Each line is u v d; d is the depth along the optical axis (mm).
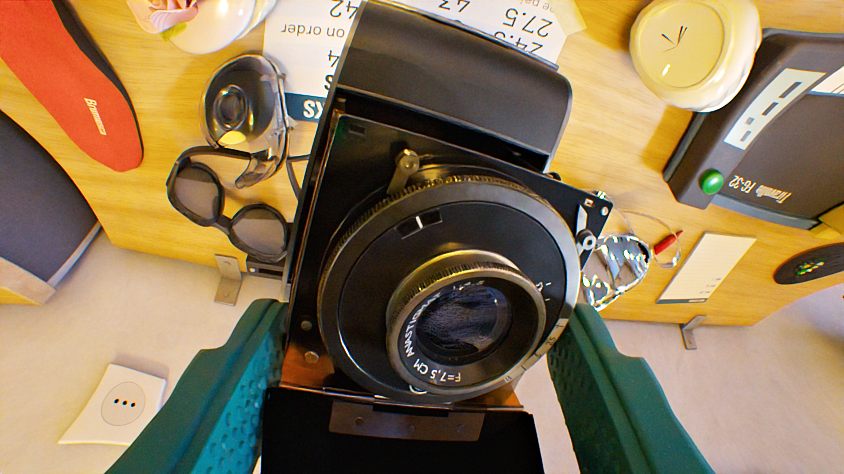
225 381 69
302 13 233
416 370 76
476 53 105
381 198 73
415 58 100
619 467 53
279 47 253
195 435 54
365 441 91
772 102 219
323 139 132
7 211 325
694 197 298
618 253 363
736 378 529
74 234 397
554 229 76
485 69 106
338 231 77
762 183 308
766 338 607
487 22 241
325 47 256
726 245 401
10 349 343
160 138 307
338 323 77
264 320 90
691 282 461
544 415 445
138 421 321
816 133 263
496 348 81
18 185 330
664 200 359
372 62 99
